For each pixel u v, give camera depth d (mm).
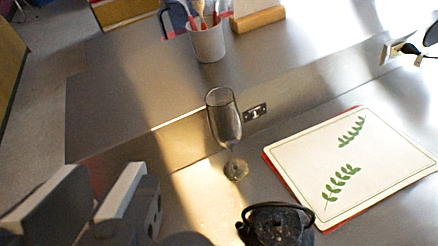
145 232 72
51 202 78
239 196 549
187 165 629
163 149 566
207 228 514
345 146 578
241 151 631
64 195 86
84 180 100
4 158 2207
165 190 593
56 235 79
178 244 54
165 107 565
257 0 715
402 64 742
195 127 565
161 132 536
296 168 561
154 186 90
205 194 567
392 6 702
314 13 746
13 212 70
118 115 575
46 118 2512
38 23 4786
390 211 471
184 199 568
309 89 641
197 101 560
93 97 644
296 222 426
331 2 779
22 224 67
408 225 449
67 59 3370
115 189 81
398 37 661
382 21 656
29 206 73
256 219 442
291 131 647
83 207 98
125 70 709
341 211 480
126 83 662
